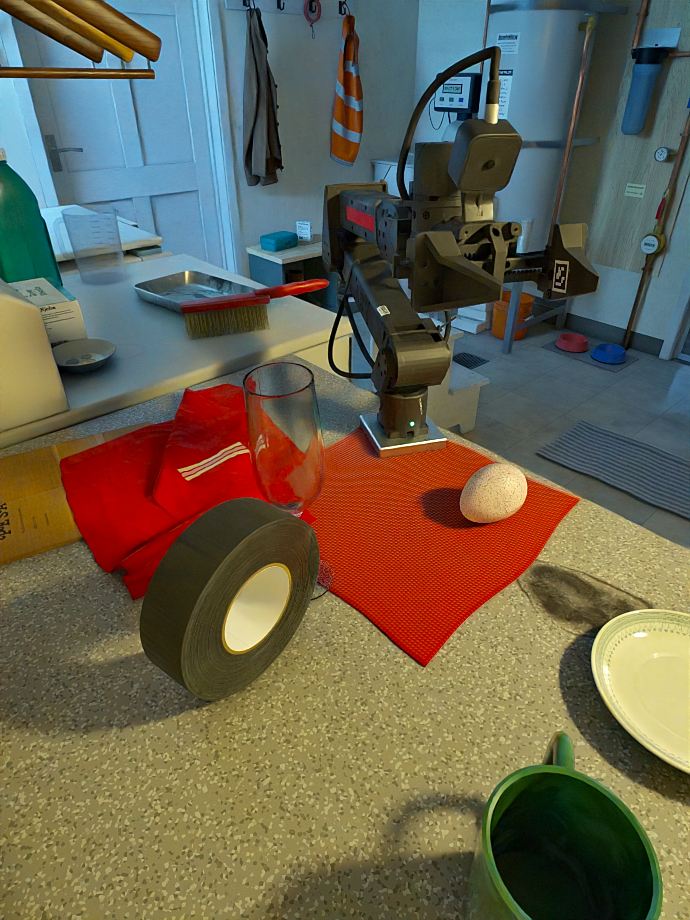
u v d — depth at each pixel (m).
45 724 0.426
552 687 0.454
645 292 3.168
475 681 0.458
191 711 0.435
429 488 0.671
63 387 0.794
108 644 0.486
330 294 3.654
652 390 2.894
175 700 0.443
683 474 2.272
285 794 0.385
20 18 0.771
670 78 2.712
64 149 2.640
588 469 2.294
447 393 2.348
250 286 1.297
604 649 0.464
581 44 2.634
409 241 0.445
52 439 0.759
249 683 0.451
